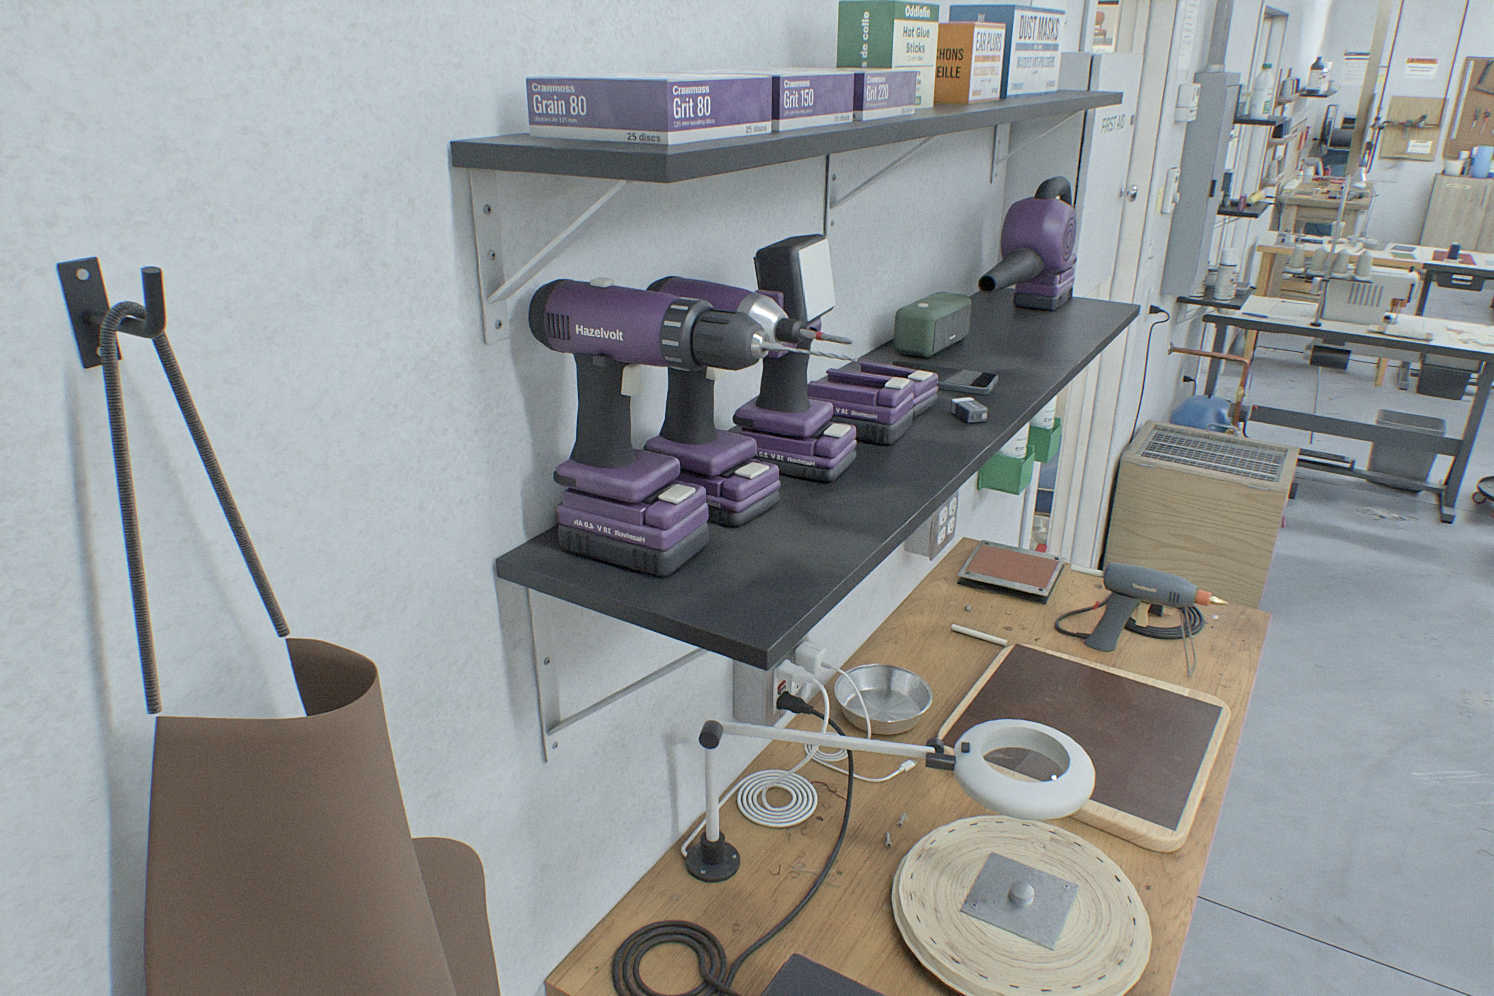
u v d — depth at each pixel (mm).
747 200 1117
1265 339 6867
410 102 709
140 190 564
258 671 705
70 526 572
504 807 982
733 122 760
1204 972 2149
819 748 1479
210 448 588
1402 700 3052
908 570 1867
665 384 1060
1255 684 3136
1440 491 4359
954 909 1157
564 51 827
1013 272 1519
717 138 748
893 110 994
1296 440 5095
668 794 1264
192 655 658
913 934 1127
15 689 564
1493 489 4314
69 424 559
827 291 1015
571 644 1019
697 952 1137
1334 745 2856
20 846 584
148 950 623
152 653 572
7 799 572
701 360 776
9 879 582
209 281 612
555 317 813
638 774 1189
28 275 524
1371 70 7630
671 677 1206
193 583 647
